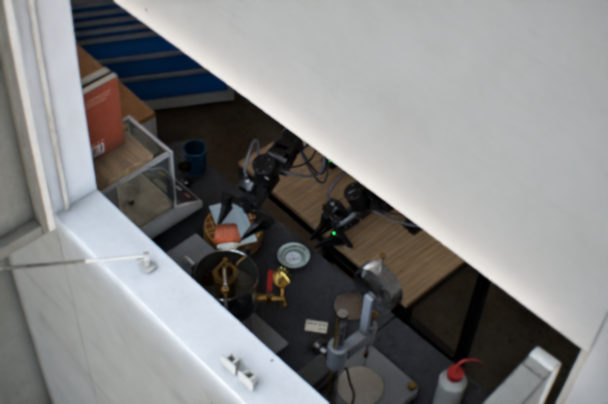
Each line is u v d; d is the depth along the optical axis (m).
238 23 1.136
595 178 0.831
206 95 4.514
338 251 2.813
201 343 1.842
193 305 1.906
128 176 2.530
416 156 1.009
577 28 0.762
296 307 2.654
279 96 1.149
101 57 4.212
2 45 1.633
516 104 0.860
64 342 2.567
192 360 1.847
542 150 0.864
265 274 2.732
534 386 0.936
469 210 0.988
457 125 0.936
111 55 4.219
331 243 2.757
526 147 0.878
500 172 0.923
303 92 1.107
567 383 1.046
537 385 0.937
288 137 2.567
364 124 1.050
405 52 0.939
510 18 0.813
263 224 2.488
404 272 2.740
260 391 1.772
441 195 1.010
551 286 0.948
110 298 2.045
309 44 1.052
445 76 0.913
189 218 2.868
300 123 1.145
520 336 3.682
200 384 1.884
